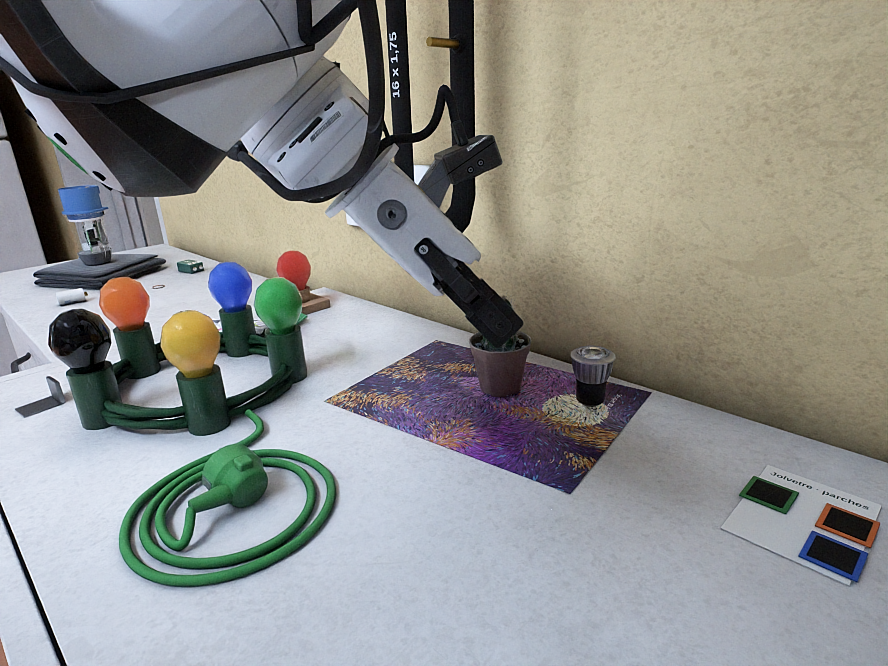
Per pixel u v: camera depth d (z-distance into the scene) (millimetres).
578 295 550
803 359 423
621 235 500
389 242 399
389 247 401
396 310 730
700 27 409
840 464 385
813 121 377
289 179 339
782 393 441
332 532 344
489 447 422
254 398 515
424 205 395
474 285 421
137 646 274
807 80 373
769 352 439
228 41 265
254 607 293
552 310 578
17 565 332
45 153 1948
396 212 398
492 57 542
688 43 417
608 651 261
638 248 492
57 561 331
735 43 396
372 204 391
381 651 266
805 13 364
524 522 345
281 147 374
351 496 376
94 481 404
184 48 256
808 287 407
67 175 1864
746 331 447
